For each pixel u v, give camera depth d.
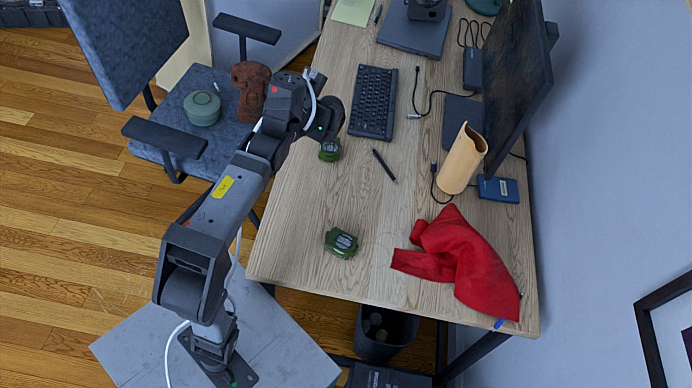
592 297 0.920
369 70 1.436
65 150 2.026
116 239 1.817
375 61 1.483
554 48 1.369
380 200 1.171
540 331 1.022
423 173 1.240
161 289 0.632
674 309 0.692
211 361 0.900
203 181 2.024
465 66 1.485
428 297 1.035
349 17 1.595
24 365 1.521
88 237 1.807
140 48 1.401
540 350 1.079
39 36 2.413
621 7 1.042
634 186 0.862
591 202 0.996
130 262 1.770
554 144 1.234
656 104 0.849
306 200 1.143
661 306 0.719
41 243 1.768
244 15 1.949
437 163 1.267
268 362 0.975
